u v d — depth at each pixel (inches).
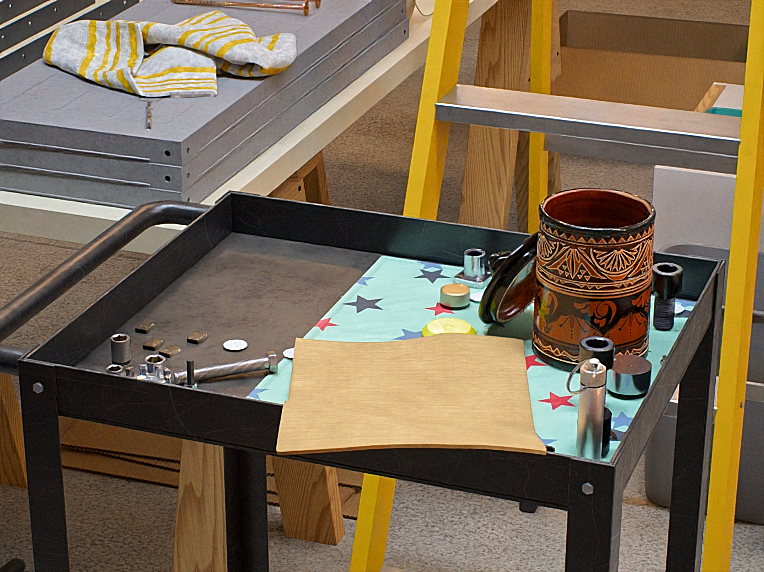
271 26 100.72
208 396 62.69
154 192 85.66
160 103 89.08
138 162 85.39
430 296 73.85
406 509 122.16
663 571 115.55
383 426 59.93
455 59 90.27
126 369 65.27
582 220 69.49
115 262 158.53
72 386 64.54
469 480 60.35
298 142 94.78
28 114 87.60
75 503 122.75
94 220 85.71
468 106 88.18
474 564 116.22
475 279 74.73
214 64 92.25
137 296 72.25
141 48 93.90
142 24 93.86
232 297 73.85
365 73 105.02
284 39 96.35
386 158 181.48
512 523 120.61
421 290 74.37
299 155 95.16
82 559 116.64
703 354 74.57
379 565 94.26
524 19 140.89
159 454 126.71
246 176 90.38
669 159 103.86
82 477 125.82
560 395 66.25
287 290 74.47
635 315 67.29
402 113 193.54
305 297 73.87
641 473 126.46
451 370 67.60
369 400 65.58
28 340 144.84
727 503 86.45
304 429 59.88
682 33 188.09
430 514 121.60
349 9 103.74
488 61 142.21
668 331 71.01
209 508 101.29
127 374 65.34
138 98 89.68
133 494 123.81
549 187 155.60
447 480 60.64
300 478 115.15
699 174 126.39
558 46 147.94
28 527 120.05
